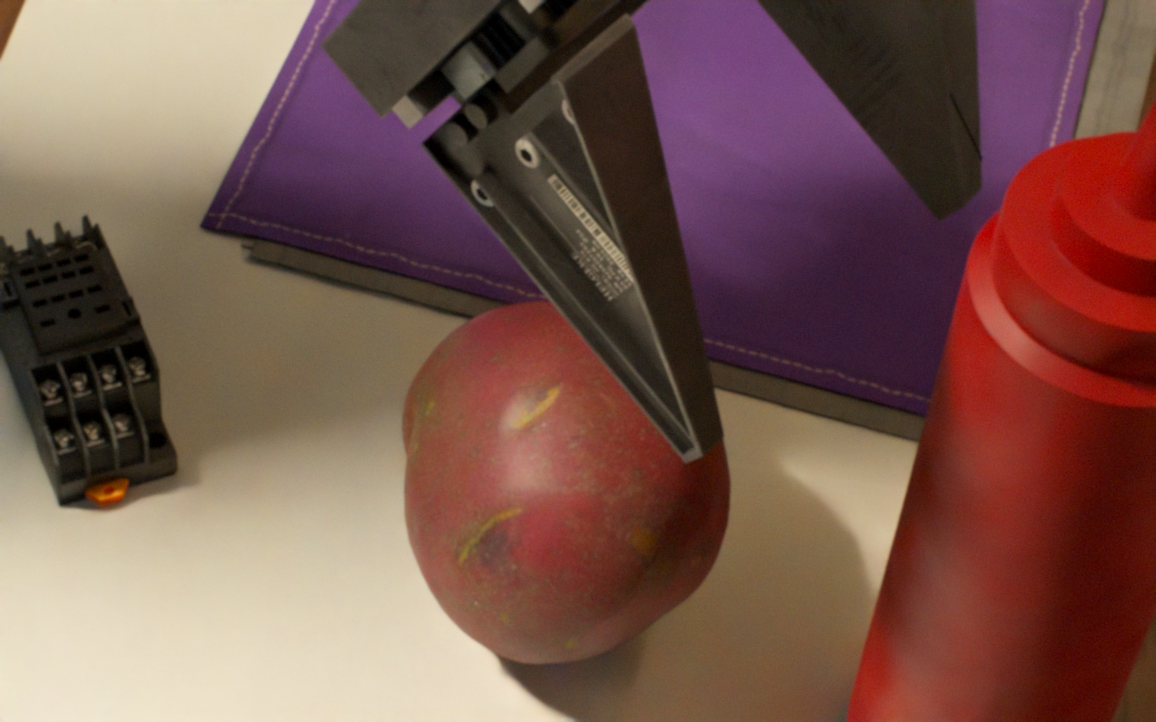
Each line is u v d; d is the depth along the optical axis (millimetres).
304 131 742
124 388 659
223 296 707
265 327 701
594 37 535
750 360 702
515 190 536
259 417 683
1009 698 574
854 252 728
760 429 692
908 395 699
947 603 563
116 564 652
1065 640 558
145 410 667
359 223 722
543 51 505
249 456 675
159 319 700
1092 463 516
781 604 658
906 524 571
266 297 708
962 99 571
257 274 712
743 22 781
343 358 697
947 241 733
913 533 566
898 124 583
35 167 731
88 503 662
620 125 491
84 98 748
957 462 538
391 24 517
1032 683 569
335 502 668
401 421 685
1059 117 766
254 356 695
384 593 652
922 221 737
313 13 772
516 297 710
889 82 577
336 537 661
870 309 716
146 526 659
